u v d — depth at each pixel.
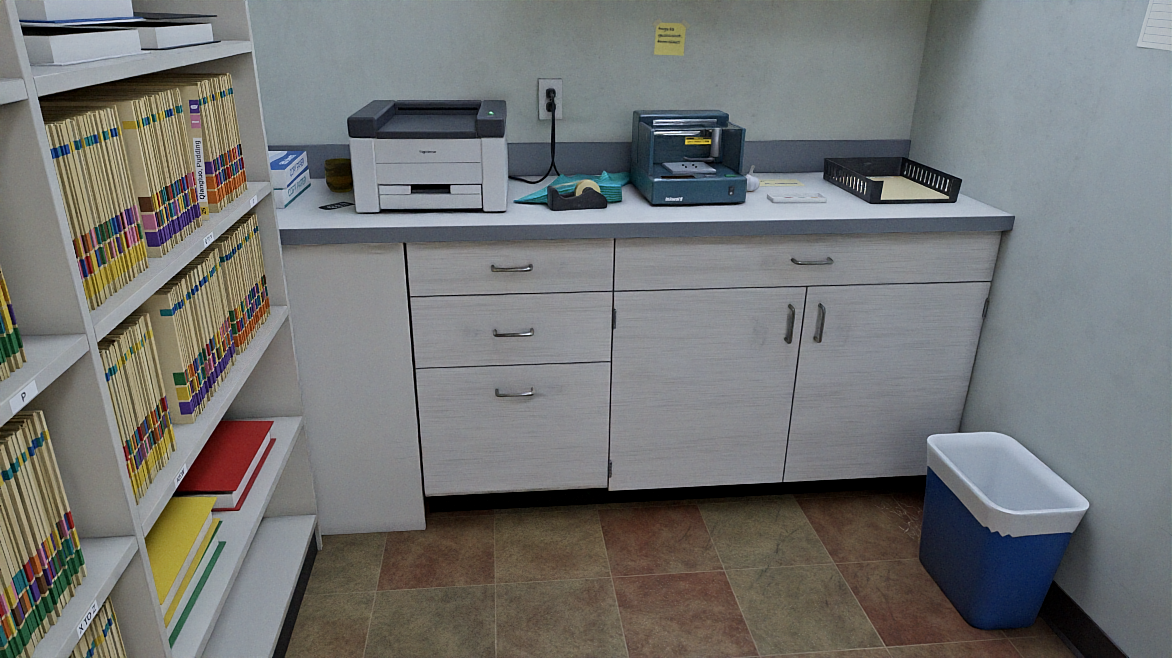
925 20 2.443
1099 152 1.771
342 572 2.119
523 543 2.238
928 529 2.107
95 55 1.135
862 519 2.354
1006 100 2.085
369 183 1.992
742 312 2.127
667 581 2.096
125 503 1.079
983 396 2.225
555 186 2.318
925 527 2.122
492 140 1.972
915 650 1.879
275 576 1.922
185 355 1.367
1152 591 1.663
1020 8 2.019
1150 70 1.627
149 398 1.214
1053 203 1.922
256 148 1.781
